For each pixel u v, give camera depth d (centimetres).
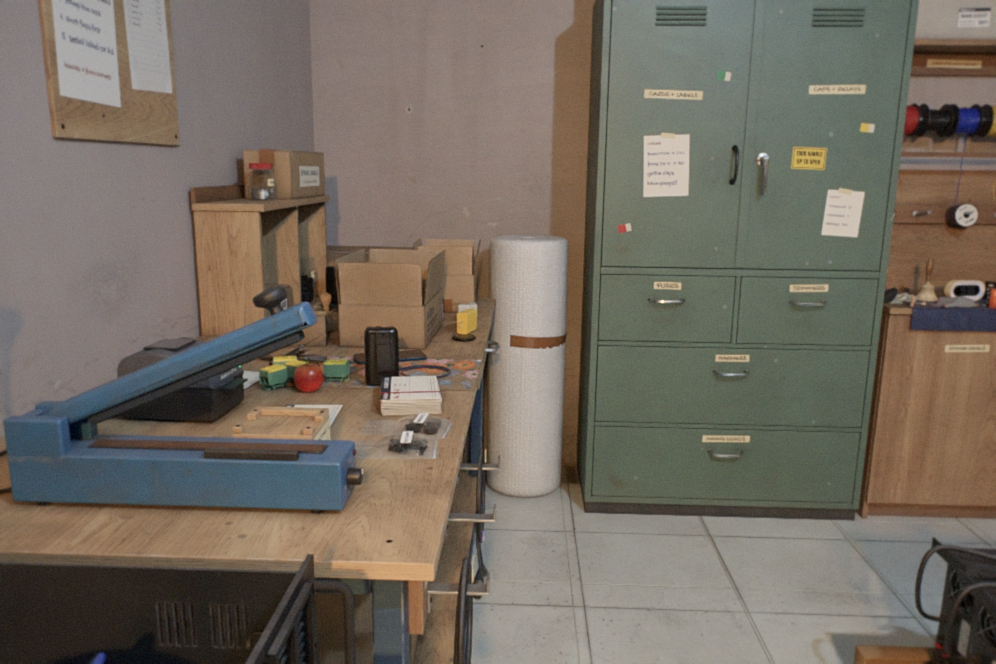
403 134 320.3
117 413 104.0
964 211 306.0
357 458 122.8
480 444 279.1
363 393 158.1
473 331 219.5
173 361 101.5
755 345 283.2
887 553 272.0
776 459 292.0
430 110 317.9
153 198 184.1
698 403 288.6
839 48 260.6
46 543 94.2
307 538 96.2
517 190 323.3
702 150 269.4
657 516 298.9
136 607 77.1
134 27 171.4
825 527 291.3
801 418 288.2
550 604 237.6
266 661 64.1
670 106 266.7
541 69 312.8
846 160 268.1
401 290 193.9
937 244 318.1
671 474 294.9
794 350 282.9
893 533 287.1
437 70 314.5
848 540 281.2
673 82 265.0
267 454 101.1
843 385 284.9
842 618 232.0
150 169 182.4
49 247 144.2
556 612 233.3
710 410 289.0
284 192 232.4
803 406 287.2
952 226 312.6
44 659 78.8
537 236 311.1
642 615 232.3
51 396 145.7
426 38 312.0
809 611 235.5
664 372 286.6
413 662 173.1
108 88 161.3
